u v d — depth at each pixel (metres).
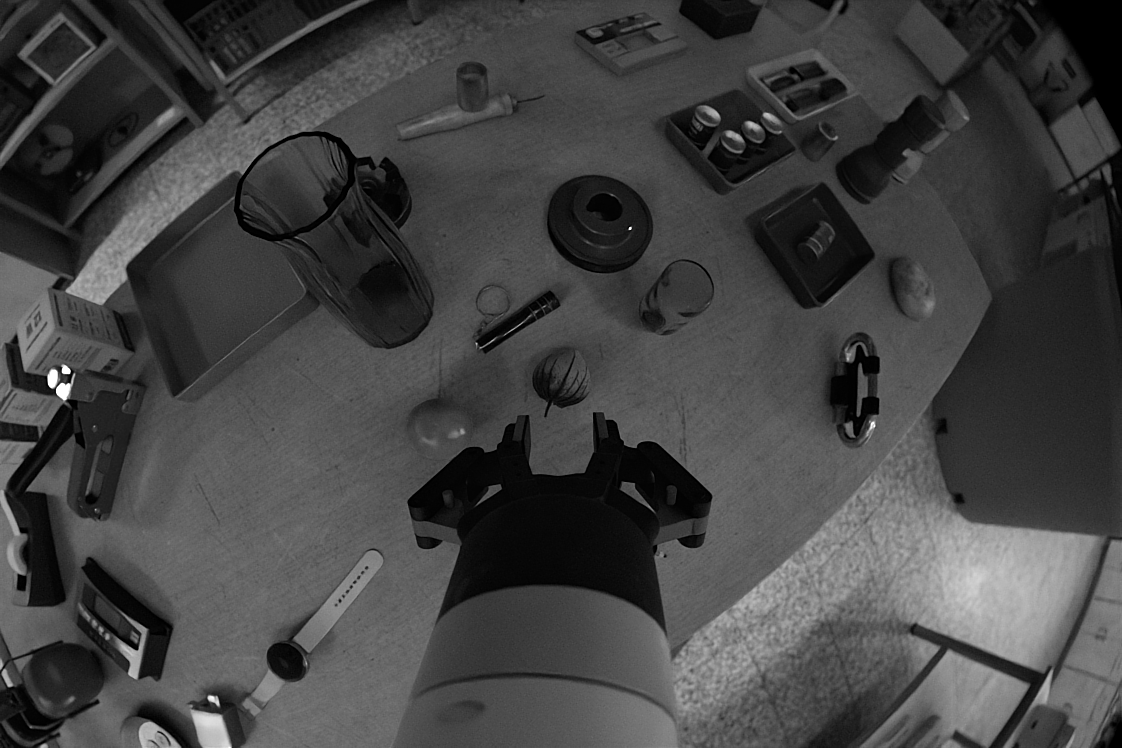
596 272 0.373
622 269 0.368
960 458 0.888
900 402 0.319
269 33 1.222
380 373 0.395
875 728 0.782
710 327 0.358
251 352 0.402
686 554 0.348
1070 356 0.325
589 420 0.368
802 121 0.350
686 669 1.123
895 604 1.004
